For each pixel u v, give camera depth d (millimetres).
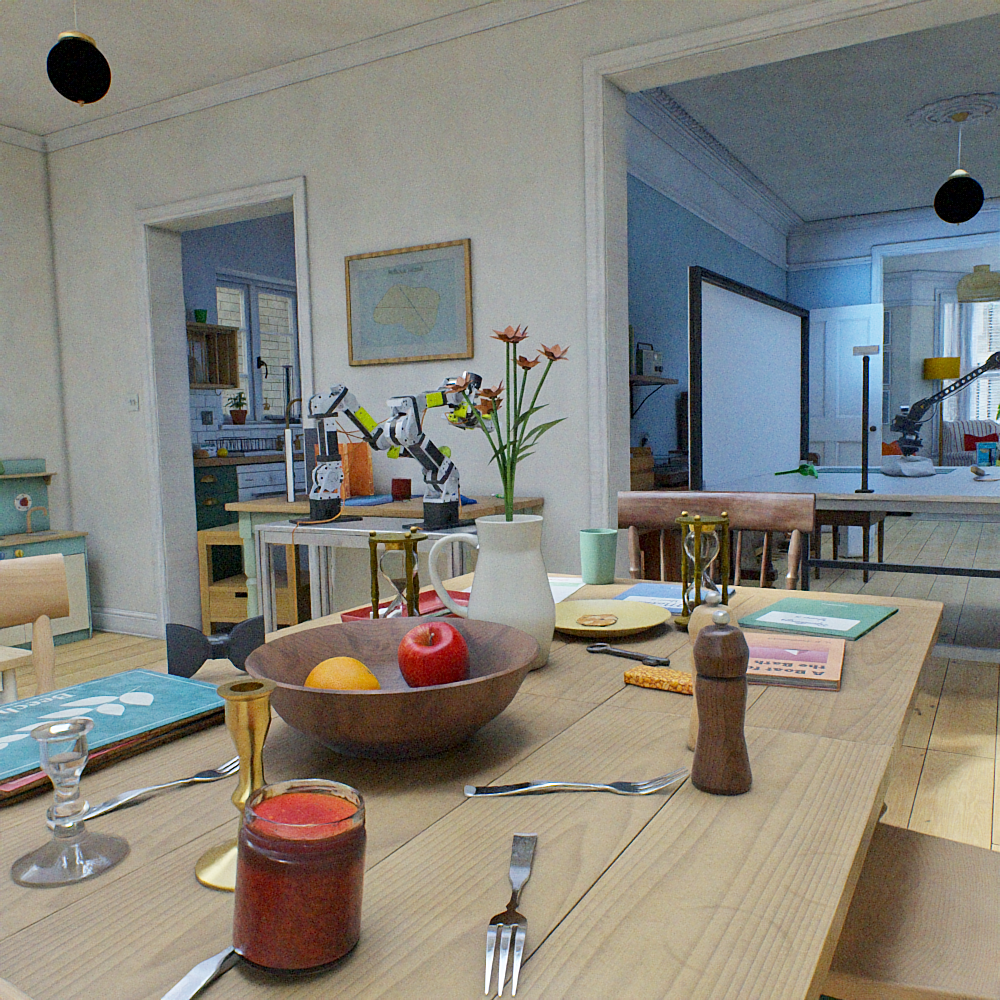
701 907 569
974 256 9946
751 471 4393
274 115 3917
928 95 4883
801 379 5187
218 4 3248
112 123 4405
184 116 4188
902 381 11136
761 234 7424
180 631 1104
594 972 504
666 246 5408
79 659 4209
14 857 659
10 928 564
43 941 549
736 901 575
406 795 753
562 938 539
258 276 6129
